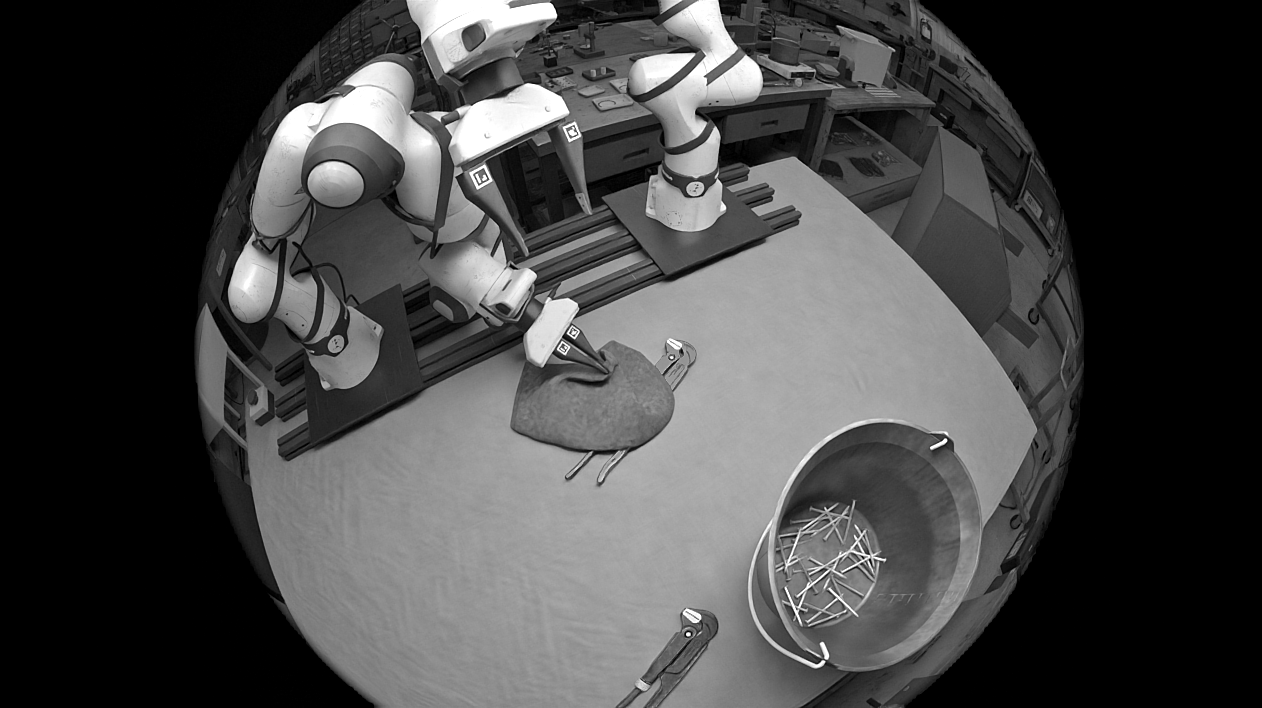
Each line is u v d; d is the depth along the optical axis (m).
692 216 0.889
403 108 0.349
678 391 0.760
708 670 0.501
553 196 1.461
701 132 0.726
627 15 3.995
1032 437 0.662
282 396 0.697
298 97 2.608
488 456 0.693
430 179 0.403
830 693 0.761
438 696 0.443
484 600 0.558
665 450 0.701
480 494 0.656
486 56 0.275
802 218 1.019
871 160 2.401
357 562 0.566
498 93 0.304
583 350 0.703
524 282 0.587
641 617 0.553
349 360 0.676
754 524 0.630
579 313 0.840
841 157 2.413
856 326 0.836
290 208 0.362
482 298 0.604
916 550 0.490
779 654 0.507
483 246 0.697
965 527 0.403
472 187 0.318
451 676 0.473
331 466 0.663
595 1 3.379
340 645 0.452
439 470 0.675
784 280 0.902
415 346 0.802
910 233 1.513
